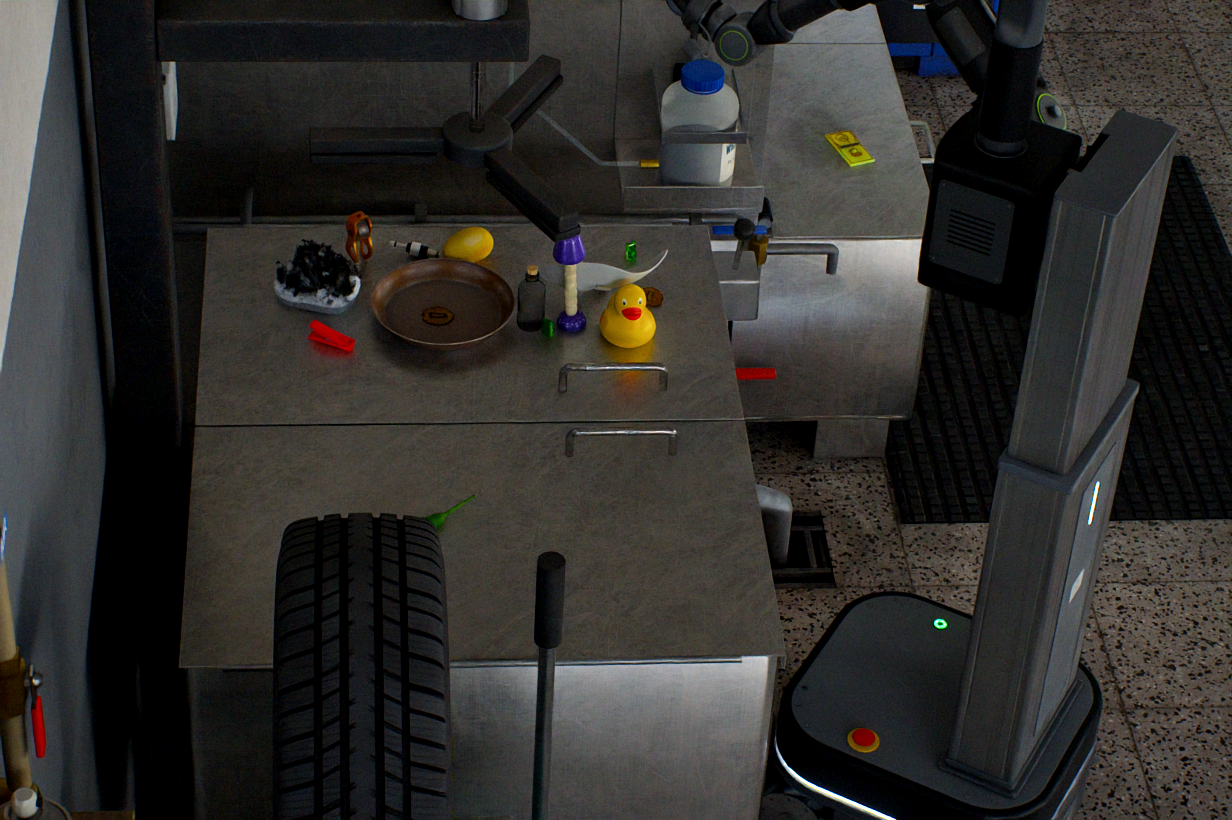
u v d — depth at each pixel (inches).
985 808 155.39
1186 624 182.41
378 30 130.55
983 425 197.35
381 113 172.31
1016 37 133.87
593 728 137.33
